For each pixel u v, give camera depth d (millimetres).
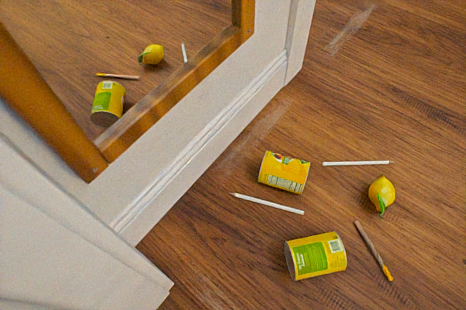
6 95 288
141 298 525
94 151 421
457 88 898
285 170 703
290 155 805
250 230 711
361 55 977
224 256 684
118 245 371
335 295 636
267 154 726
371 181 761
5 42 264
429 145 806
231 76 669
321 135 833
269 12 651
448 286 637
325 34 1042
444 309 616
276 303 633
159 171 640
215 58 536
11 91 290
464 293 629
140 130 477
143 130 483
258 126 854
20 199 213
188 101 587
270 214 728
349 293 637
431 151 797
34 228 238
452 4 1088
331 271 617
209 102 653
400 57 967
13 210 213
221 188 766
